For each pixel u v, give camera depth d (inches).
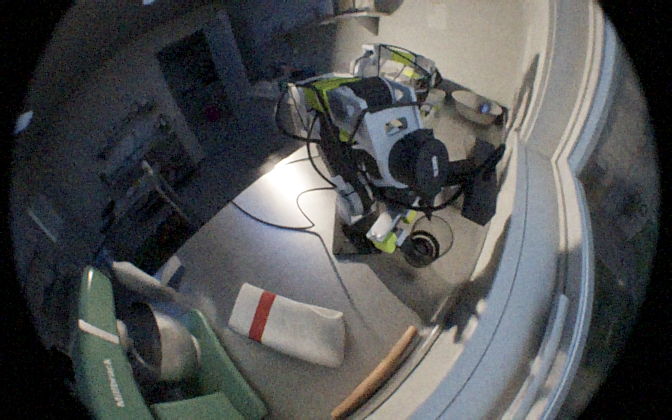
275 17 54.11
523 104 14.05
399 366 10.57
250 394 9.05
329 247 19.22
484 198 5.51
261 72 89.89
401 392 7.31
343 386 10.32
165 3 27.25
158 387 4.45
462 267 15.00
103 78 31.91
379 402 7.67
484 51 24.20
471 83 31.98
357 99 6.77
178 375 6.52
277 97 49.82
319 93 9.16
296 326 14.09
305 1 41.80
